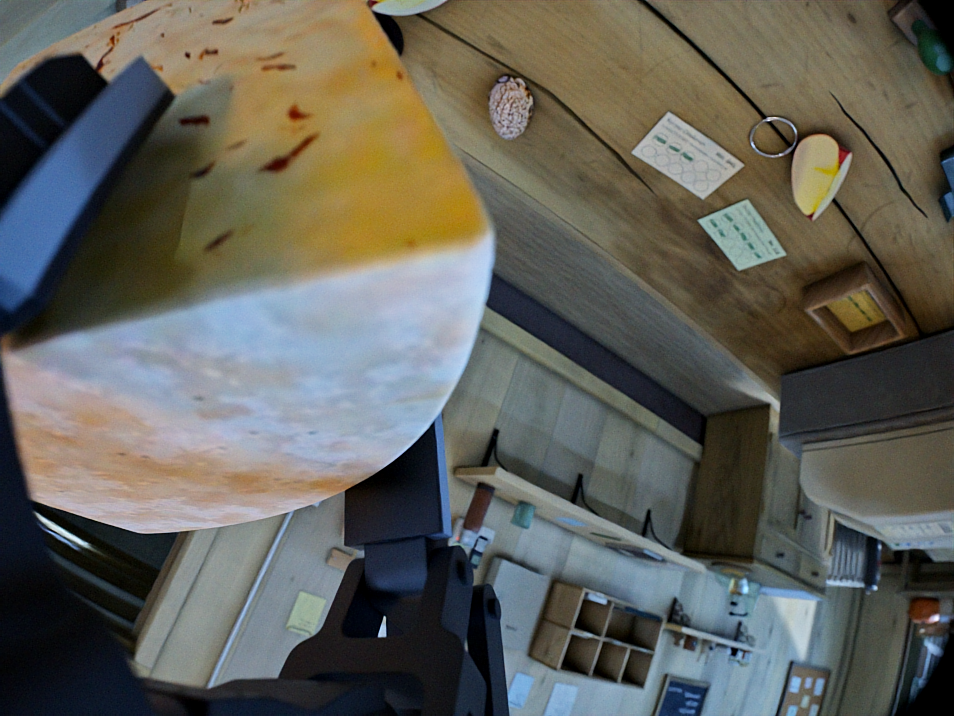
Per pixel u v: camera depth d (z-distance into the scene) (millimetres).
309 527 1615
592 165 418
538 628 1830
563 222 499
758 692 2245
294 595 1528
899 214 293
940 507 290
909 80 208
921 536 342
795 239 377
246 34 65
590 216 475
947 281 308
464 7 329
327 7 64
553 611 1815
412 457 97
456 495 1860
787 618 2500
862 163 281
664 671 2016
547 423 2120
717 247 433
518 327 2131
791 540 1953
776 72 265
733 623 2283
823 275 392
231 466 79
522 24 325
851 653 2793
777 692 2316
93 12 1071
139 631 1393
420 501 91
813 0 209
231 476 84
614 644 1826
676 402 2462
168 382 51
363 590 88
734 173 353
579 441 2165
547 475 2048
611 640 1727
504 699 87
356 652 71
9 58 881
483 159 467
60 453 67
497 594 1726
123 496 92
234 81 57
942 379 330
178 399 55
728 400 2284
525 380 2136
